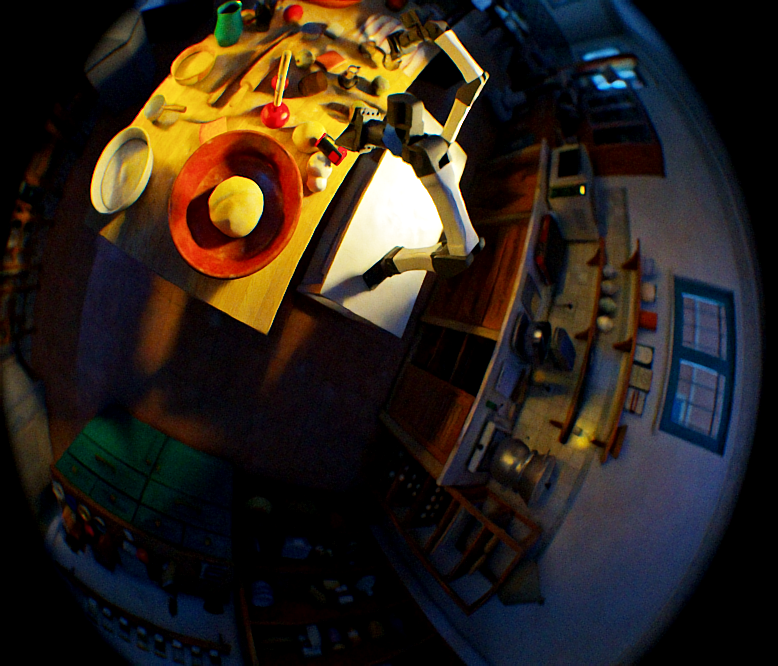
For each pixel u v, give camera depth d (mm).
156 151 352
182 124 374
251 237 579
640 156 757
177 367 1119
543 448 1265
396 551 1813
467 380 1544
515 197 1499
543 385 1437
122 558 291
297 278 1451
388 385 1956
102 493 350
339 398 1750
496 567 1104
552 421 1262
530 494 891
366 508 2099
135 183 314
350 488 1952
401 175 864
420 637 793
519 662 490
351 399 1803
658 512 402
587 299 1305
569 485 1005
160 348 1039
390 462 1876
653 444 613
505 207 1571
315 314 1554
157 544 441
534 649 499
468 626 951
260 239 594
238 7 208
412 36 419
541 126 1574
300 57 451
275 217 602
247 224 529
